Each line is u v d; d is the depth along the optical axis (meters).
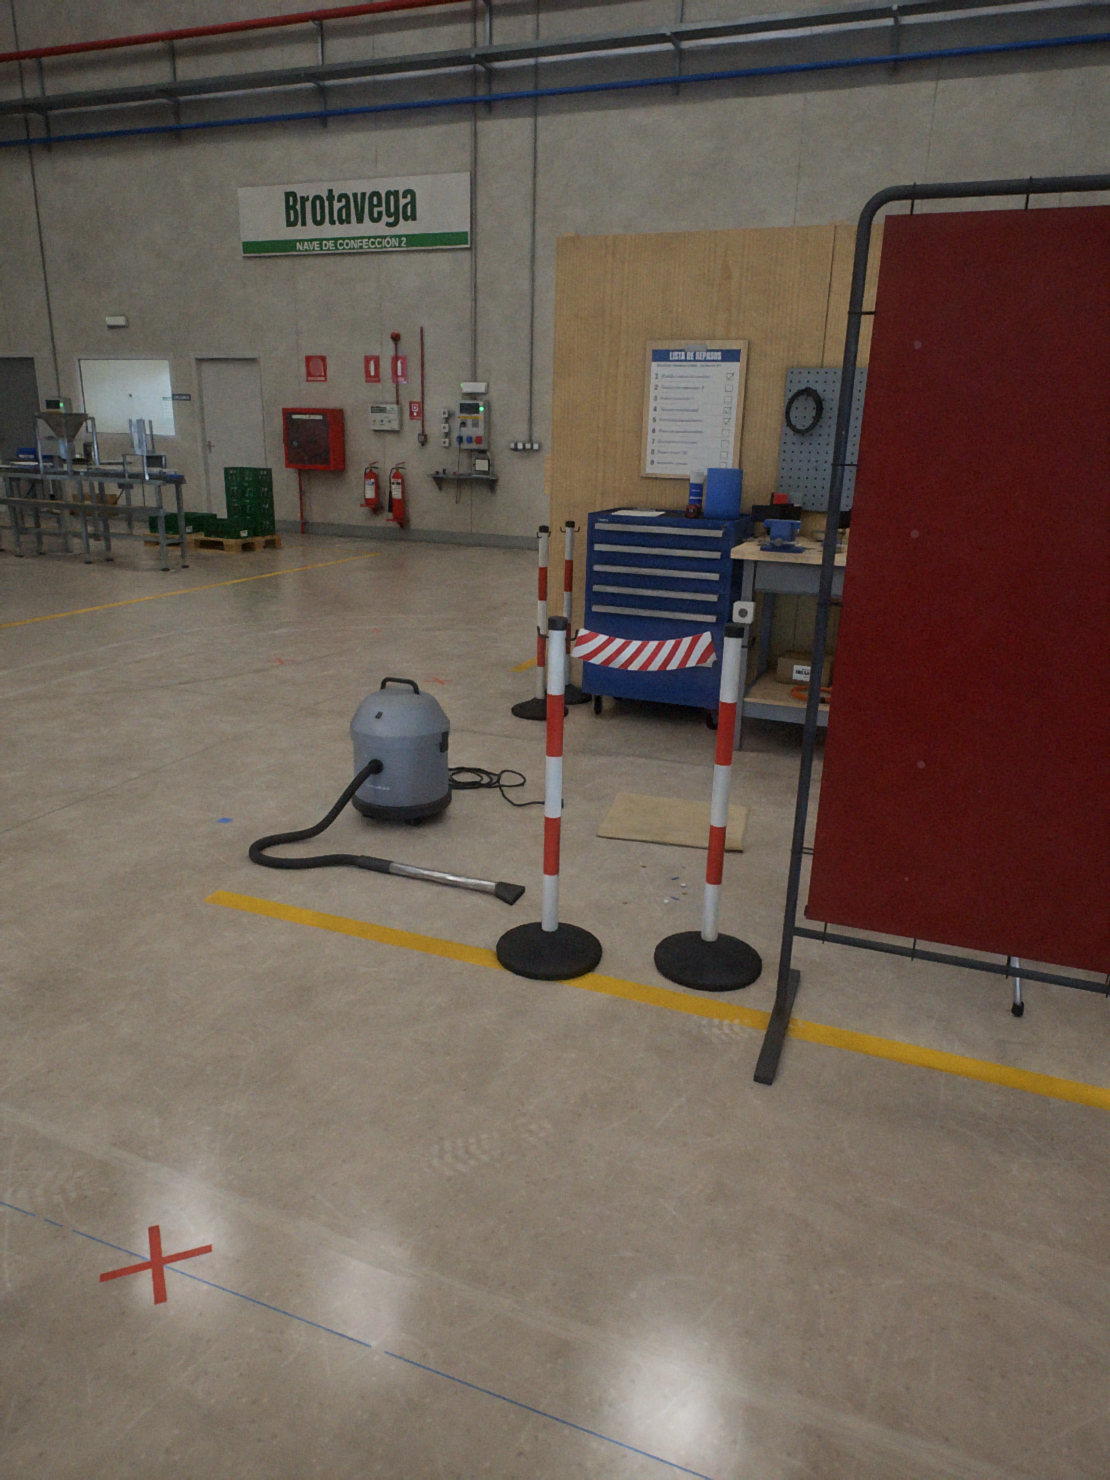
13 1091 2.033
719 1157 1.901
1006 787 2.009
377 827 3.417
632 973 2.539
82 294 12.710
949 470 1.889
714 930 2.549
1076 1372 1.483
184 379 12.502
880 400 1.893
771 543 3.947
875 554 1.971
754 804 3.727
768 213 9.592
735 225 9.726
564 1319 1.546
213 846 3.228
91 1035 2.224
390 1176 1.830
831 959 2.634
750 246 4.401
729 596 4.376
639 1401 1.419
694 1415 1.401
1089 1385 1.463
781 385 4.510
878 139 9.100
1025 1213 1.785
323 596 7.969
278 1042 2.217
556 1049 2.219
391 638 6.464
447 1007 2.368
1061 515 1.841
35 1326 1.511
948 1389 1.451
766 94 9.327
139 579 8.557
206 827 3.378
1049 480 1.831
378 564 9.895
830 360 4.408
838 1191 1.824
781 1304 1.584
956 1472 1.335
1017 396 1.815
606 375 4.784
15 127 12.396
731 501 4.457
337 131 10.919
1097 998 2.485
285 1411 1.391
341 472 12.051
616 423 4.829
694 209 9.821
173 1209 1.741
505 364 10.944
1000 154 8.797
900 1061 2.210
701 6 9.325
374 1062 2.156
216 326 12.129
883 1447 1.365
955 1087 2.127
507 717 4.764
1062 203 8.731
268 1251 1.658
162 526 8.984
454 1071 2.133
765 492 4.663
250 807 3.563
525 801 3.693
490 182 10.469
